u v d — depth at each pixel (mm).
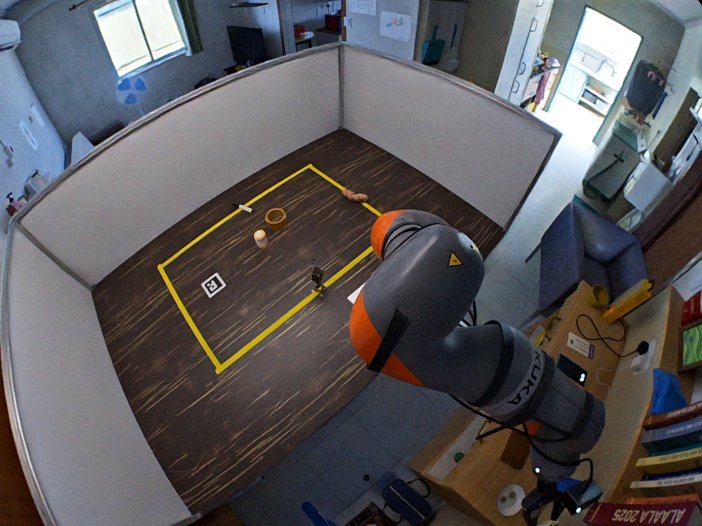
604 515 236
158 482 663
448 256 315
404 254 346
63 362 628
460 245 324
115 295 1115
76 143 2110
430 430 1507
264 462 784
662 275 1271
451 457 1069
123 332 1018
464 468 718
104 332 1014
